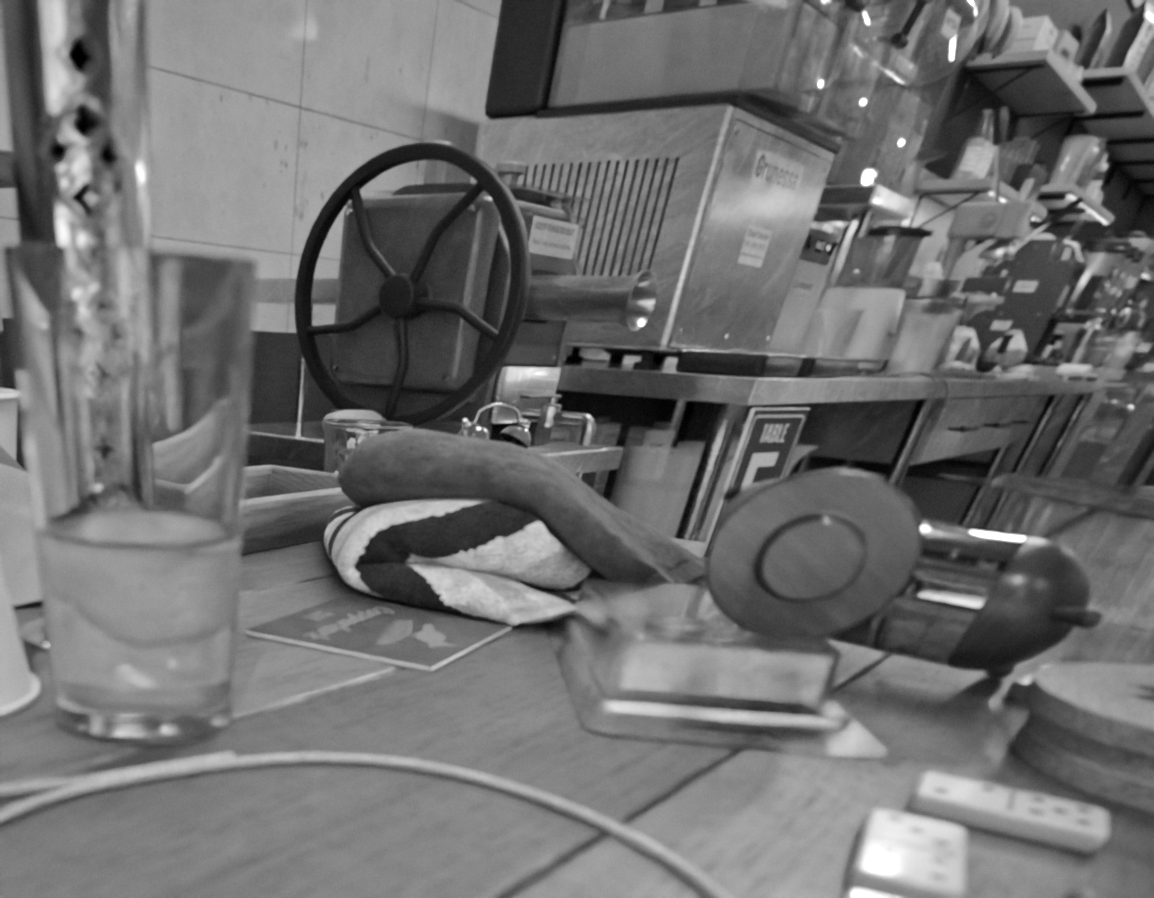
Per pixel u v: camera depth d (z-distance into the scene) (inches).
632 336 59.44
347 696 14.34
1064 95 126.06
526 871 9.86
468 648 16.58
